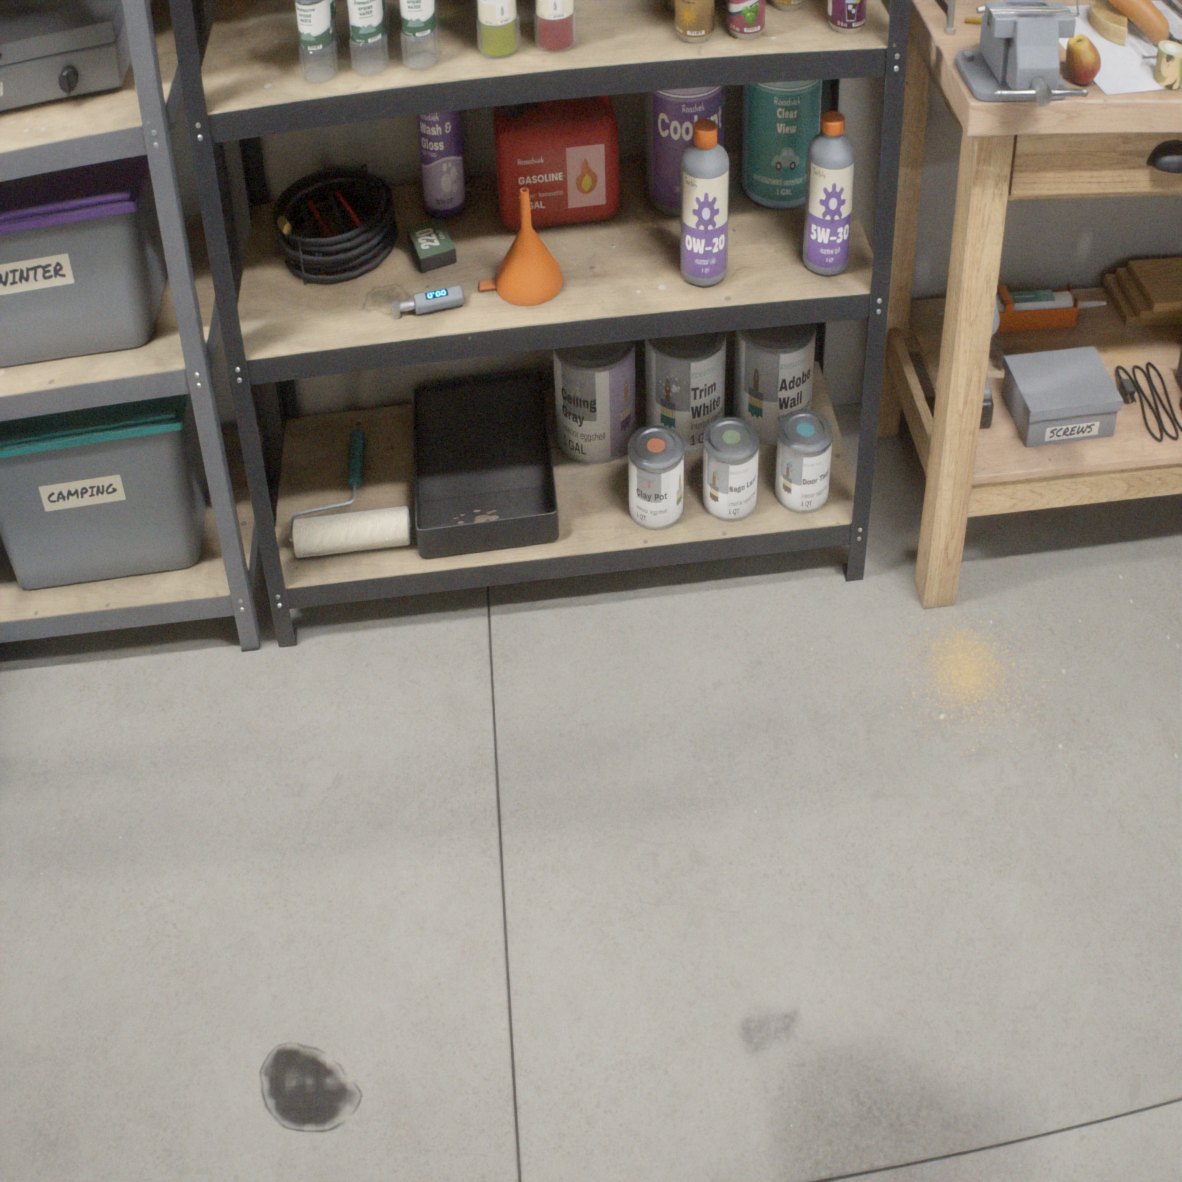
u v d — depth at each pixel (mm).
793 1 2300
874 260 2442
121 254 2345
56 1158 2085
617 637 2764
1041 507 2699
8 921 2375
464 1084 2172
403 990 2283
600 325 2465
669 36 2261
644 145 2804
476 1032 2230
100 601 2697
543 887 2404
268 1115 2141
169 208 2250
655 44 2244
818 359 3087
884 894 2363
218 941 2349
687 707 2645
